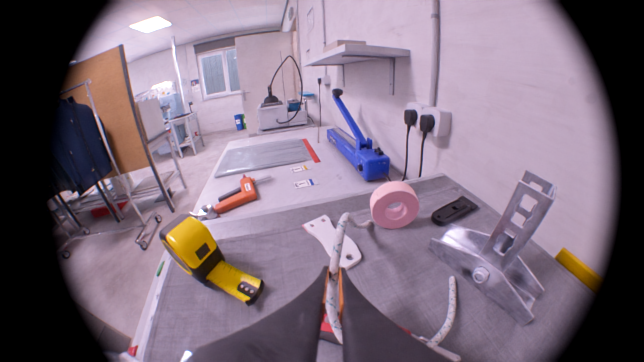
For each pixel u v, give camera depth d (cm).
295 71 333.5
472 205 30.1
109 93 107.2
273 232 28.7
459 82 38.3
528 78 22.2
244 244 26.4
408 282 20.3
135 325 73.2
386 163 63.4
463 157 43.0
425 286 19.5
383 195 25.5
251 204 57.3
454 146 45.3
